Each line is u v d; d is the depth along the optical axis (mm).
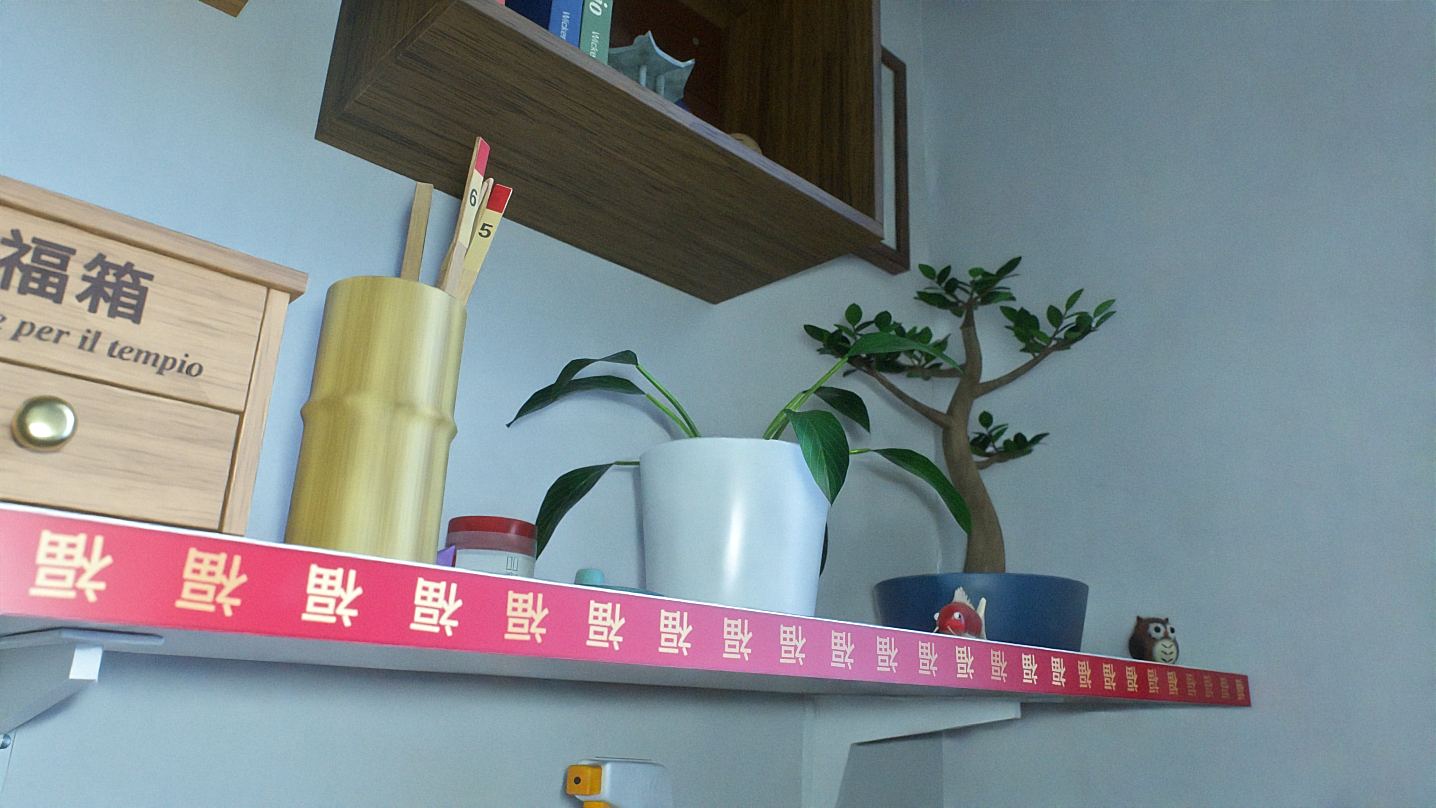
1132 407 913
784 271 789
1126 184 972
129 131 546
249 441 327
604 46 596
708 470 540
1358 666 732
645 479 573
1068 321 984
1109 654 873
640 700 721
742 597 525
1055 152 1043
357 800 564
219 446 320
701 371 834
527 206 700
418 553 371
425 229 456
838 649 435
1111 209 978
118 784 482
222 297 330
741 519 533
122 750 487
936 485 621
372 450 367
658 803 601
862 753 885
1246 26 918
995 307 1053
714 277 804
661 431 789
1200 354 878
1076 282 988
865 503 960
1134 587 871
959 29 1187
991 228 1081
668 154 627
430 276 666
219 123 583
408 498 370
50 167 514
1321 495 778
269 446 568
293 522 364
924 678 475
